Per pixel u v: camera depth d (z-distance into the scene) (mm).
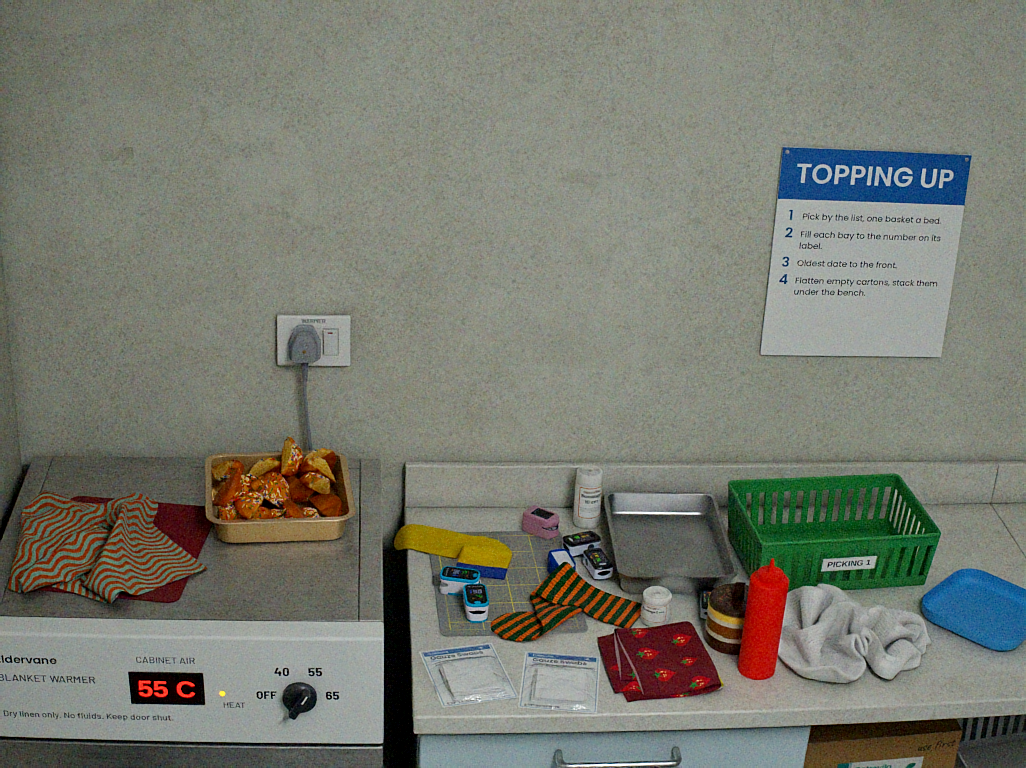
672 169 2494
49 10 2315
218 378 2593
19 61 2345
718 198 2520
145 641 2143
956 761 2608
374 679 2193
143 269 2504
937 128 2492
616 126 2458
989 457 2760
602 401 2659
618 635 2333
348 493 2432
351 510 2385
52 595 2216
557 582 2451
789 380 2666
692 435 2698
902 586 2518
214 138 2421
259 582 2278
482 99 2426
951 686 2267
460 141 2452
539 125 2449
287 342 2561
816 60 2432
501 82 2416
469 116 2436
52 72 2356
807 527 2660
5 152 2404
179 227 2479
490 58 2399
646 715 2197
